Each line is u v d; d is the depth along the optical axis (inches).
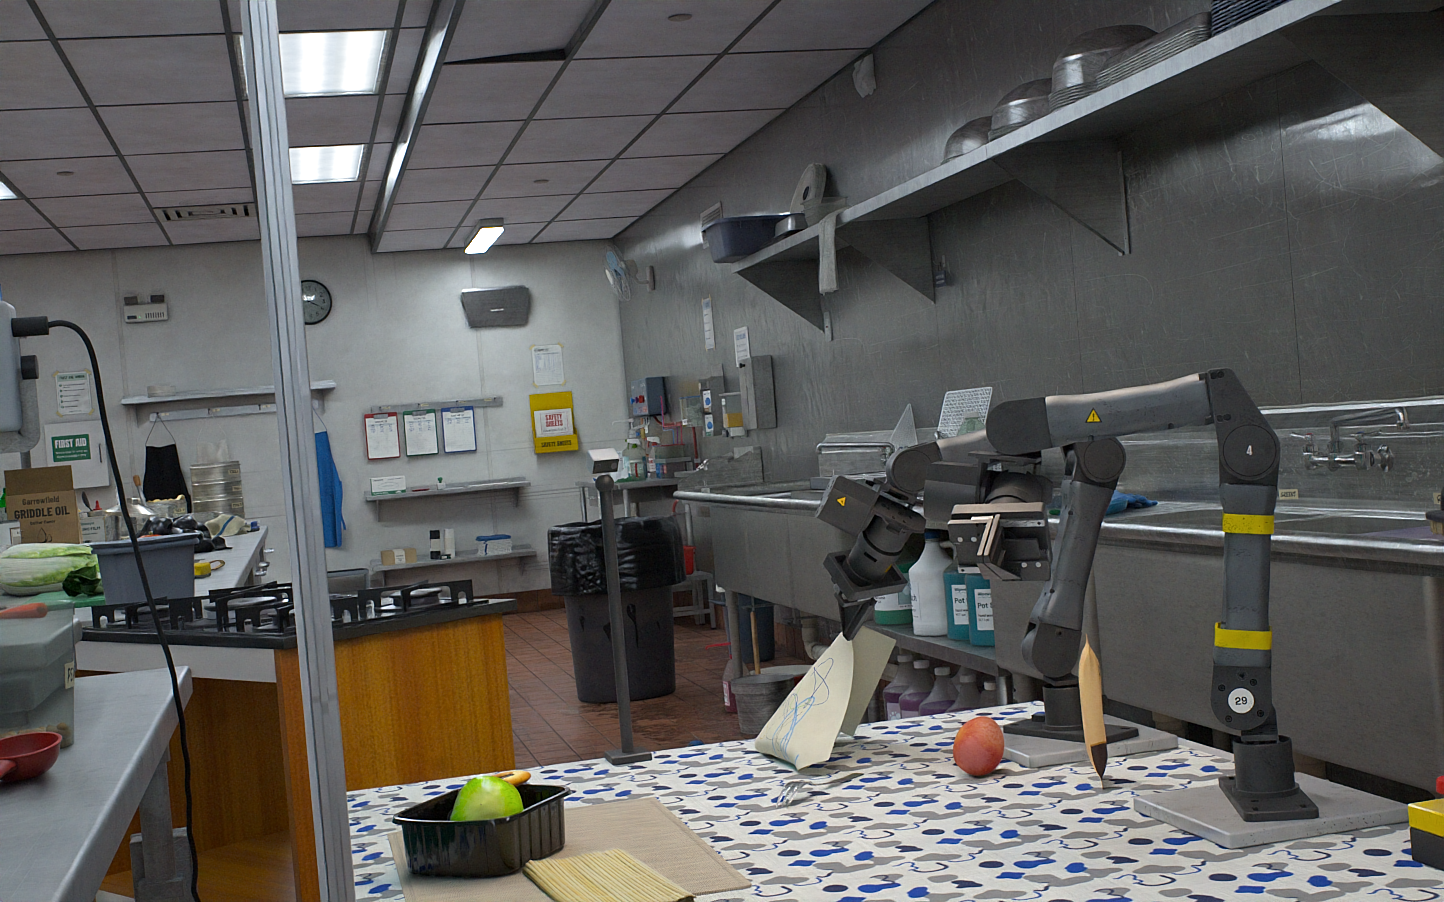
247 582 240.90
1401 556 106.09
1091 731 83.68
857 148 291.28
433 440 498.37
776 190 340.58
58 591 177.01
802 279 317.55
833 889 70.14
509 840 76.19
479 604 120.17
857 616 96.55
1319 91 162.12
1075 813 79.38
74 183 372.15
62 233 442.88
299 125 330.54
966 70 243.15
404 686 115.63
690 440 434.54
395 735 114.94
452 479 501.03
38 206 398.07
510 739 121.65
